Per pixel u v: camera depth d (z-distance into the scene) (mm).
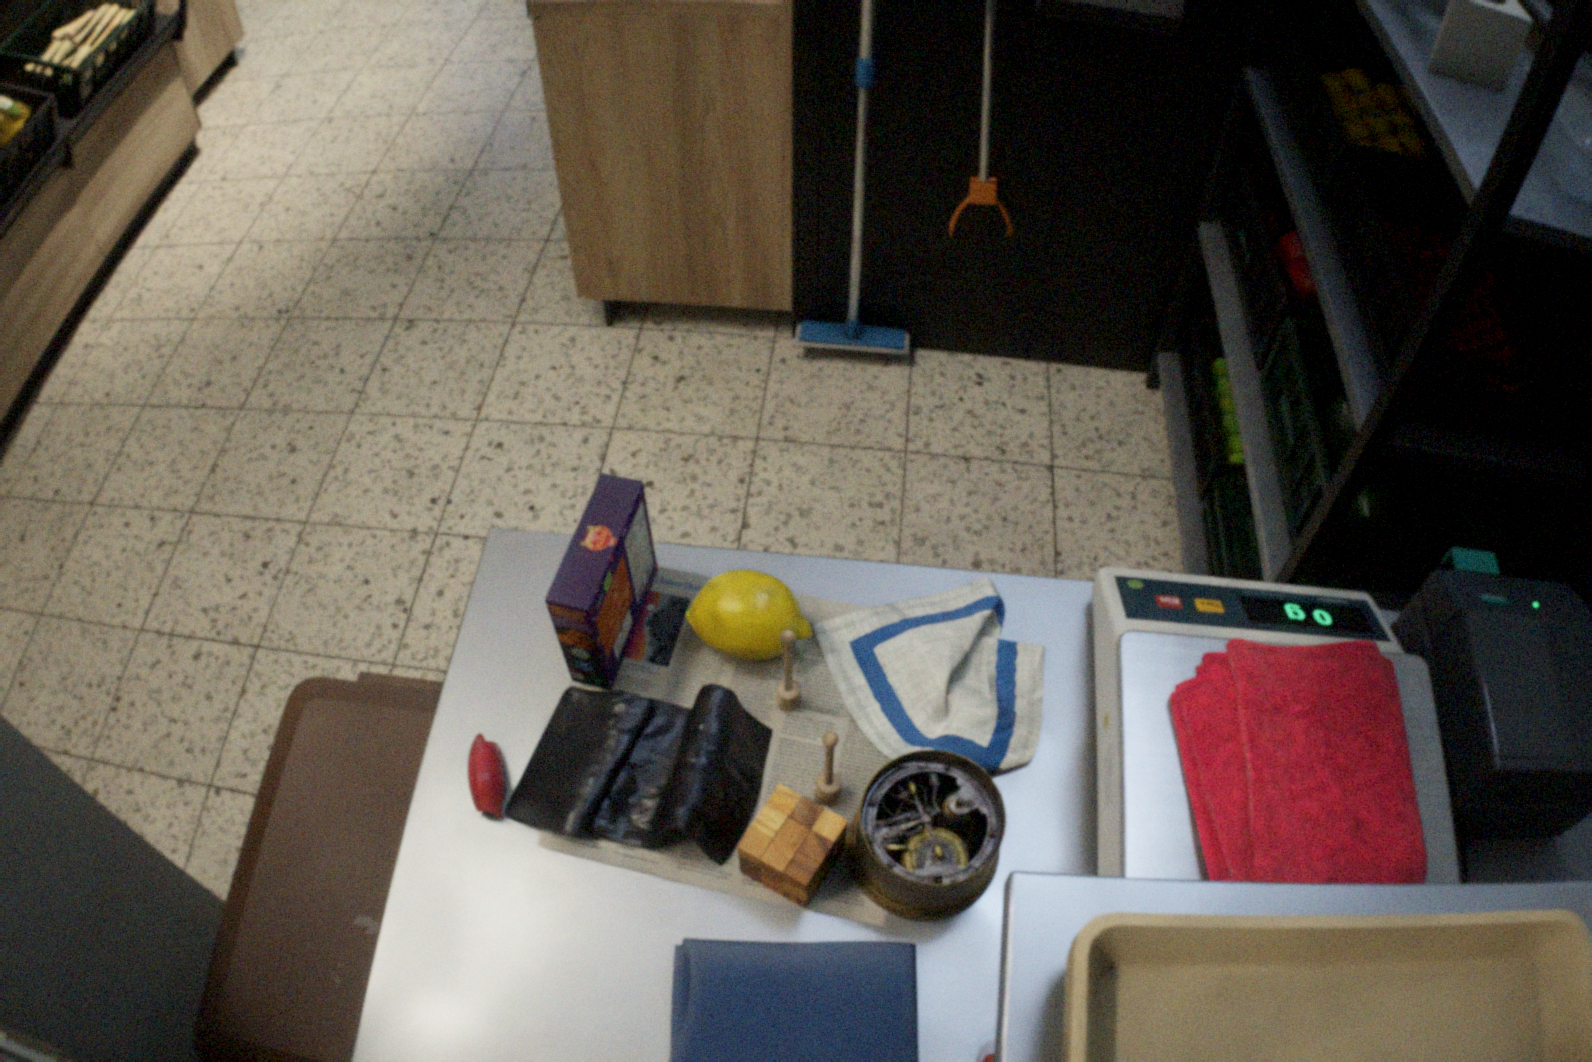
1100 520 2193
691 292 2379
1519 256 1340
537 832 891
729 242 2252
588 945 839
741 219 2198
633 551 940
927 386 2385
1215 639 861
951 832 840
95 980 986
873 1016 790
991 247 2186
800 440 2298
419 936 837
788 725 946
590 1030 801
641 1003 814
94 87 2289
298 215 2764
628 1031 801
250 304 2565
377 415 2343
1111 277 2207
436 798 905
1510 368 1129
